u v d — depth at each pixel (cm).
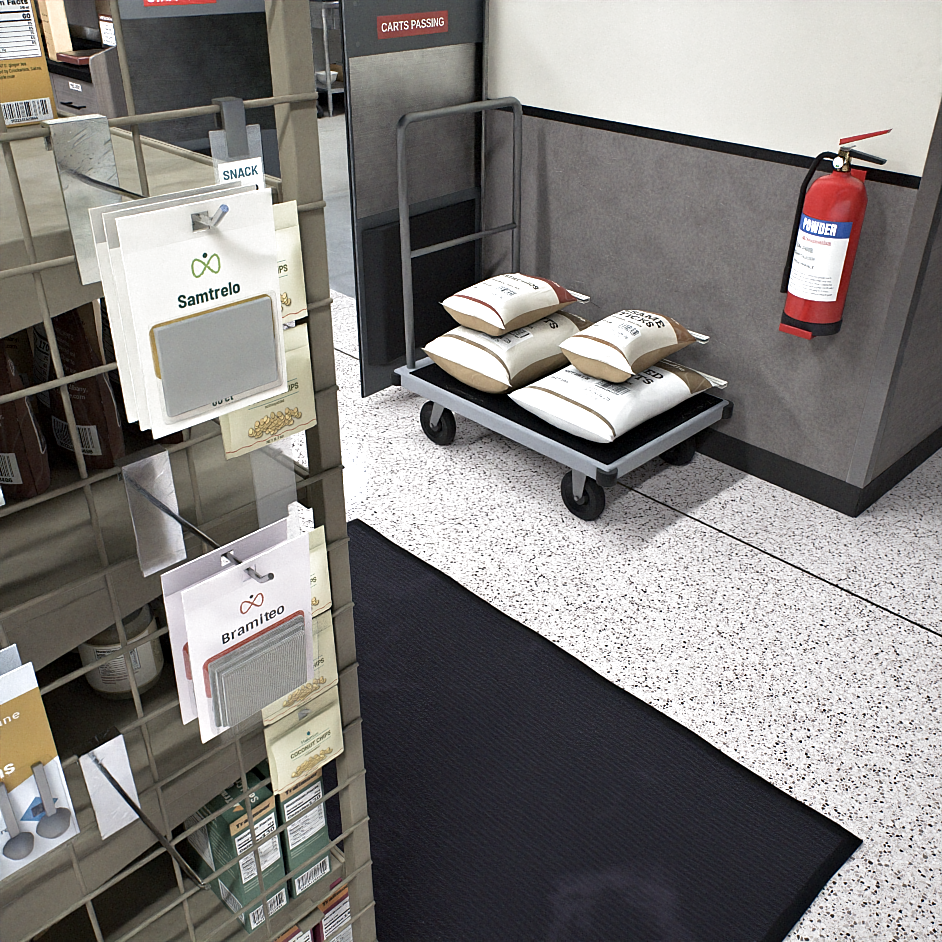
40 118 91.0
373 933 117.5
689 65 256.2
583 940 157.0
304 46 65.3
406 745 193.3
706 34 249.6
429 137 302.3
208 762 89.9
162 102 375.5
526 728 197.6
